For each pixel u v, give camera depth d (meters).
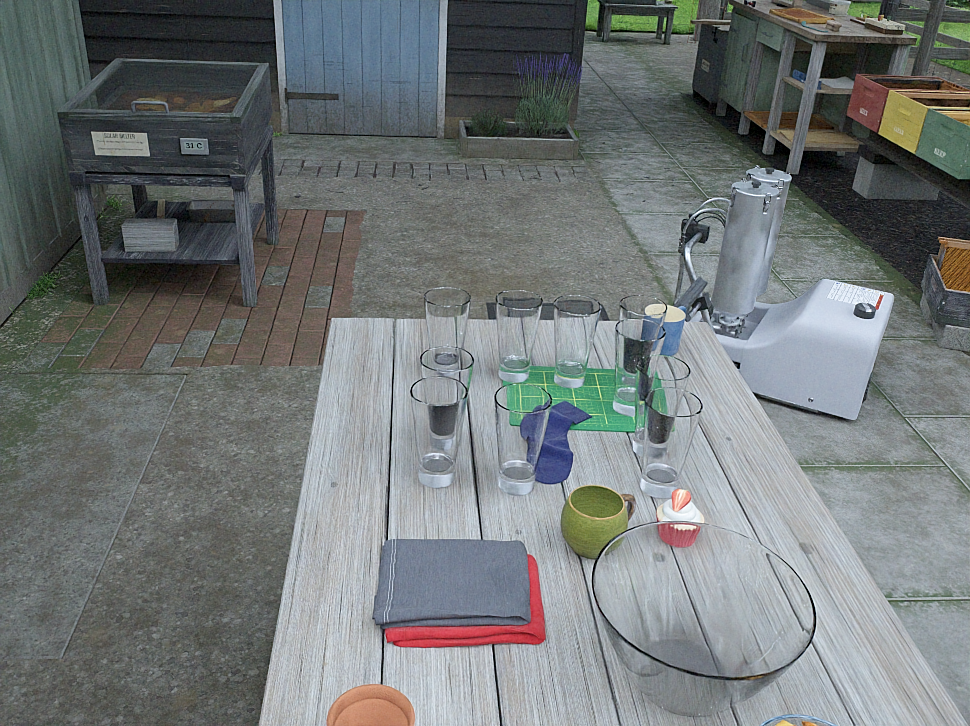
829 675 1.104
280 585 2.294
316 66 5.876
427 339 1.833
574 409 1.607
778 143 6.441
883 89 5.003
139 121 3.309
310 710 1.019
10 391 3.054
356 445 1.488
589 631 1.144
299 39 5.788
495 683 1.068
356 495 1.370
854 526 2.609
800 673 1.099
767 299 4.008
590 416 1.589
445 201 4.996
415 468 1.438
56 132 4.020
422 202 4.964
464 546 1.251
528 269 4.192
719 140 6.436
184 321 3.572
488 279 4.069
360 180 5.261
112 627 2.145
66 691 1.976
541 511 1.355
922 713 1.053
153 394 3.077
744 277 3.121
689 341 1.877
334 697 1.036
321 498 1.360
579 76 6.009
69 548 2.381
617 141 6.289
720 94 6.987
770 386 3.179
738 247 3.079
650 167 5.757
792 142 5.711
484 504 1.364
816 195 5.395
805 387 3.116
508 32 5.861
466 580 1.188
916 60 6.331
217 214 3.967
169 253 3.657
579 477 1.436
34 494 2.573
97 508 2.530
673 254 4.452
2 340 3.372
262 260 4.153
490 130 5.902
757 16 6.305
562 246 4.470
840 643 1.145
